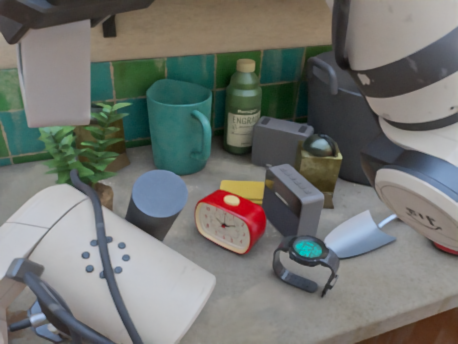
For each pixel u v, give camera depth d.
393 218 0.726
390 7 0.207
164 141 0.802
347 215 0.766
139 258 0.256
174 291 0.252
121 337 0.254
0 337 0.261
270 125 0.828
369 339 1.259
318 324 0.568
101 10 0.296
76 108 0.374
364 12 0.213
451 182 0.241
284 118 1.035
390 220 0.725
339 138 0.807
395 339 1.147
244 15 0.863
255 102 0.858
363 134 0.772
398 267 0.664
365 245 0.697
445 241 0.280
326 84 0.771
